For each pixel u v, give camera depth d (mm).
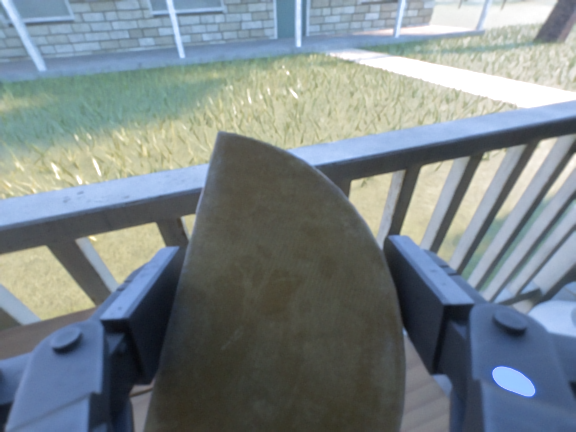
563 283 1011
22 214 314
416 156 418
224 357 74
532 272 938
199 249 84
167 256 86
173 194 337
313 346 75
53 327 353
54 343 52
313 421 69
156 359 72
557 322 779
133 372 65
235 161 95
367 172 407
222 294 79
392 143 420
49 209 319
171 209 346
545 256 889
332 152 404
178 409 70
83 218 318
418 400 274
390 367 73
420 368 297
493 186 593
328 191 91
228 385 72
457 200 551
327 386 72
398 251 82
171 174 373
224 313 78
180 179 361
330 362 73
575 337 54
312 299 79
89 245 389
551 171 598
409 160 418
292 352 74
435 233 605
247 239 85
